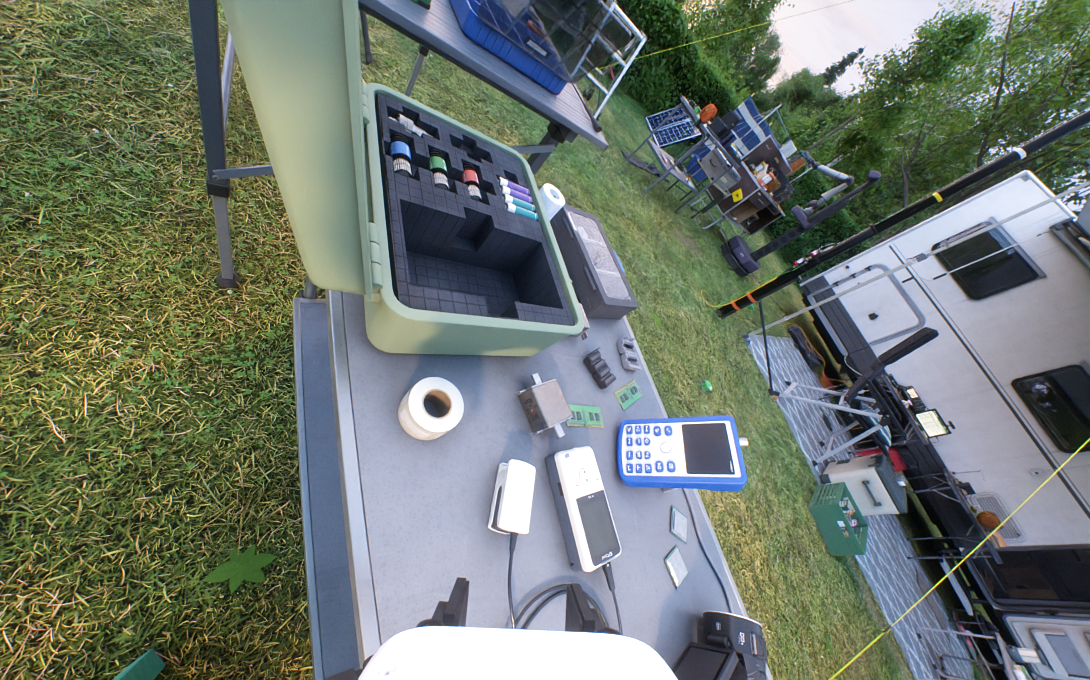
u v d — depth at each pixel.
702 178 5.585
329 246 0.172
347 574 0.526
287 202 0.146
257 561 0.601
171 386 0.613
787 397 2.877
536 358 0.439
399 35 1.763
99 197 0.670
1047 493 3.071
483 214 0.371
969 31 5.477
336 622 0.492
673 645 0.367
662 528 0.441
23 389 0.518
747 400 2.430
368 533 0.246
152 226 0.728
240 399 0.695
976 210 3.432
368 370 0.301
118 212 0.700
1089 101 5.994
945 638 3.053
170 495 0.569
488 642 0.106
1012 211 3.244
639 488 0.448
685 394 1.903
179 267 0.711
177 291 0.707
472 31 0.471
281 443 0.700
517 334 0.339
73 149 0.693
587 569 0.317
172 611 0.516
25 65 0.702
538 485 0.355
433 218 0.335
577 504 0.338
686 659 0.355
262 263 0.843
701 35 13.396
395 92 0.364
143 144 0.787
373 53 1.532
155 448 0.585
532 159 0.711
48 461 0.504
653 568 0.400
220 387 0.683
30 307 0.561
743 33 12.798
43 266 0.588
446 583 0.262
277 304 0.823
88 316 0.601
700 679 0.321
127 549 0.516
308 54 0.098
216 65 0.414
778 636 1.444
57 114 0.695
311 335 0.656
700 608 0.418
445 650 0.101
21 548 0.454
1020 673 1.975
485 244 0.392
